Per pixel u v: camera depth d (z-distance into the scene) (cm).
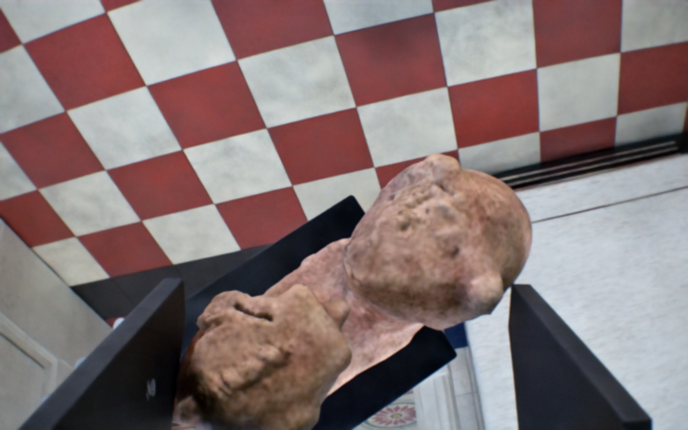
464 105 153.8
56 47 130.6
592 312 135.0
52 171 158.1
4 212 167.6
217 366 13.2
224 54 137.4
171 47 134.6
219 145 157.2
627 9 134.5
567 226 148.0
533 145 165.6
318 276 19.3
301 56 139.7
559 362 11.6
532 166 168.1
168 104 146.2
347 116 153.8
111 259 186.8
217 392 13.0
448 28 136.9
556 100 154.4
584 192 151.9
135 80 140.0
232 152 159.3
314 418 13.6
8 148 150.5
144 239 181.2
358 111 152.9
